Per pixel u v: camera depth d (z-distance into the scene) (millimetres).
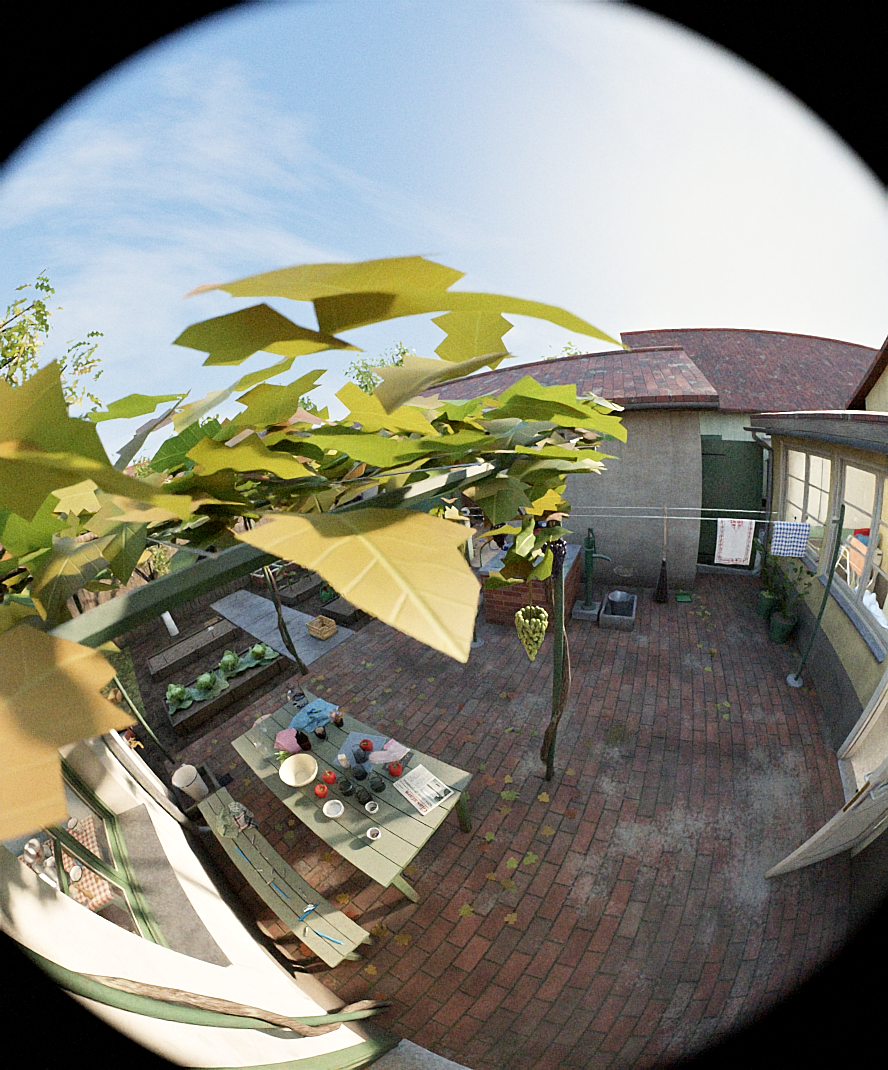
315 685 3625
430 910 1163
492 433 667
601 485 4335
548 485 779
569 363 5410
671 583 4117
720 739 1729
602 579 4778
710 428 5940
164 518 232
